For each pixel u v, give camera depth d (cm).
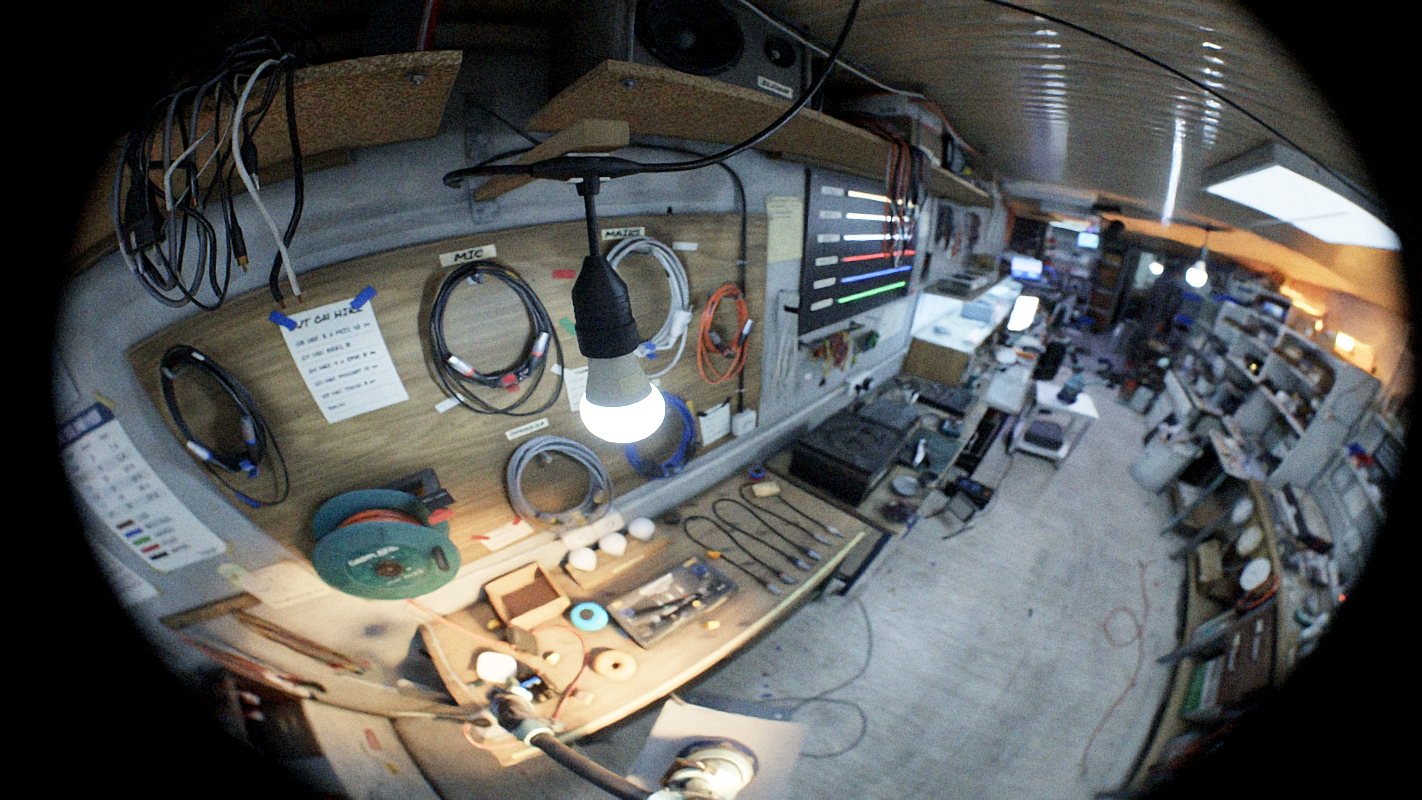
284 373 30.0
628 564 87.7
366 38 10.4
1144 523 143.4
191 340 16.5
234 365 23.2
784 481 124.5
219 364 21.1
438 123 27.8
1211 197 55.9
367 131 22.0
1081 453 226.3
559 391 62.0
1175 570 98.5
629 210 62.1
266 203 20.7
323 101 11.5
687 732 44.8
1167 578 96.5
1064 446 218.9
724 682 101.5
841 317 131.7
